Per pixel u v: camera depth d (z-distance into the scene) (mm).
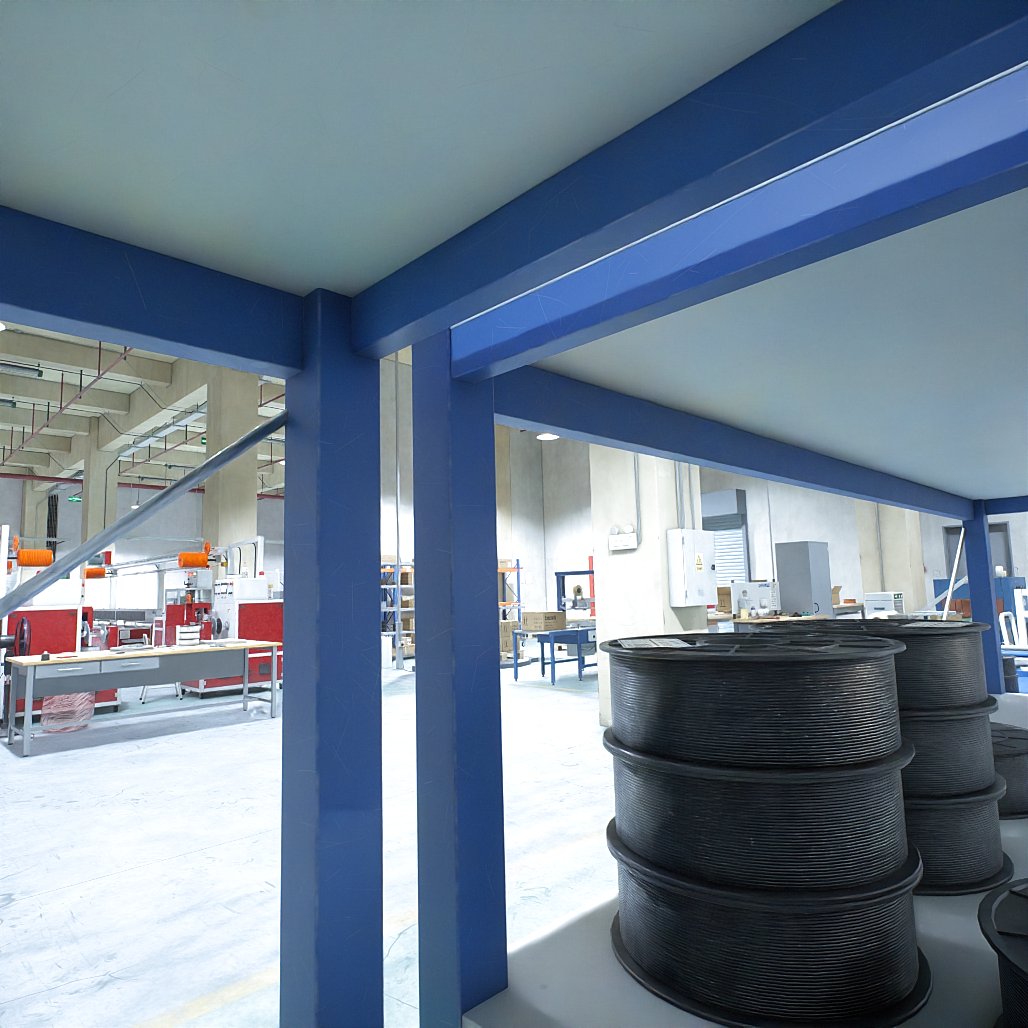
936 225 324
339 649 359
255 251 331
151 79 220
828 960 372
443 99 232
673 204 241
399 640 11031
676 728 407
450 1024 394
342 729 355
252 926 2545
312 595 356
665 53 215
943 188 239
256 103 232
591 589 16216
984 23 171
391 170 271
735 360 511
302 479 372
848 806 385
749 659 383
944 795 536
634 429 597
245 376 13170
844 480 941
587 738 5581
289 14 197
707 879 393
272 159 262
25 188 276
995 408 677
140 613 12301
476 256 308
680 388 580
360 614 369
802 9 200
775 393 603
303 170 269
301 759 355
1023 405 669
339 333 377
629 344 471
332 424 369
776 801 383
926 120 244
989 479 1166
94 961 2327
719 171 222
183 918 2623
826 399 627
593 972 430
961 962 430
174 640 10823
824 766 382
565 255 275
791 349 490
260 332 362
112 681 6554
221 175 271
